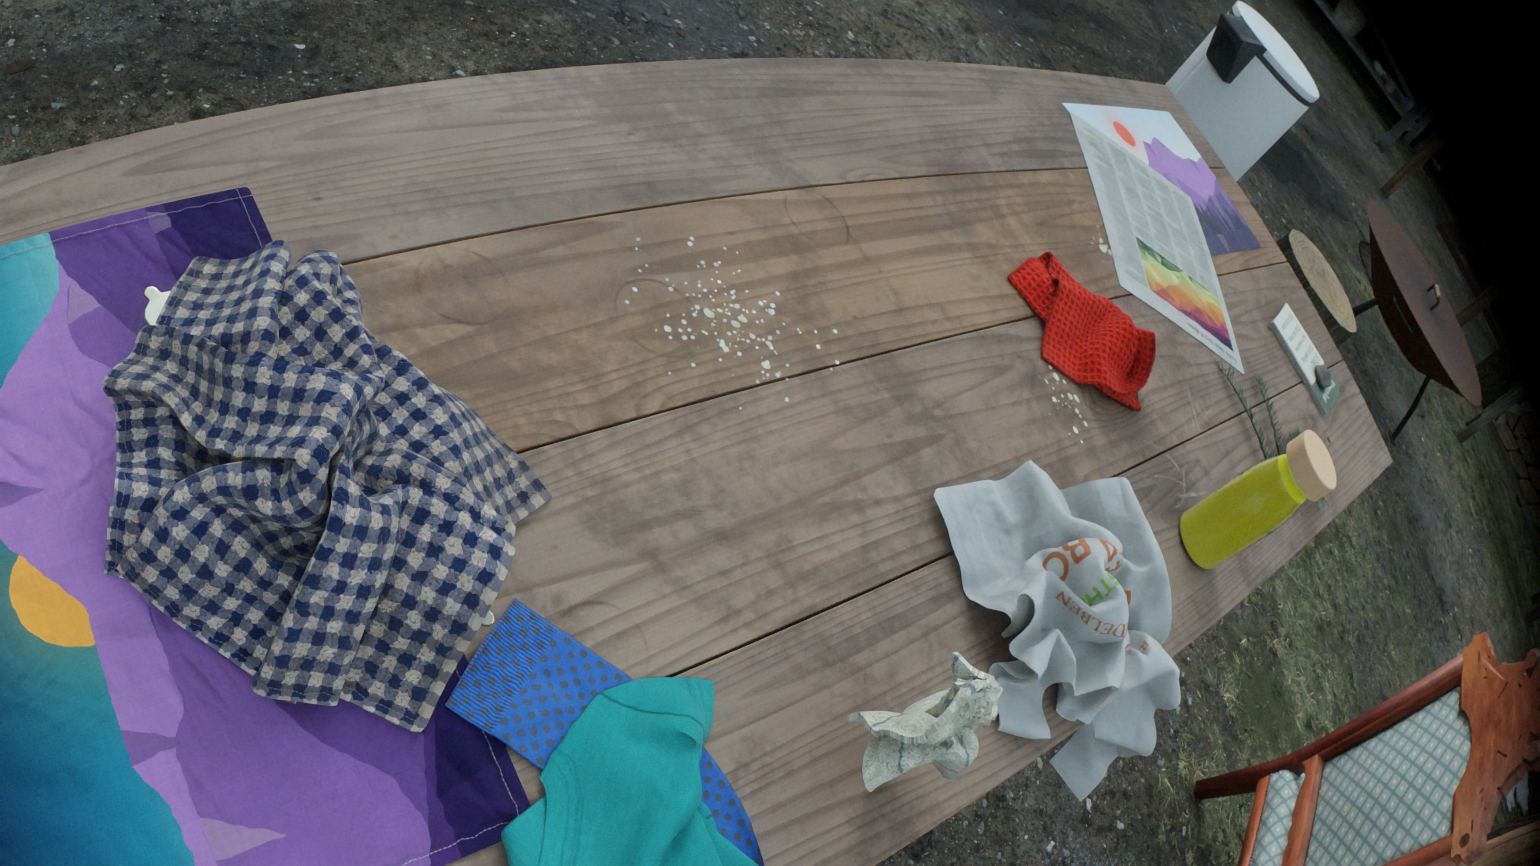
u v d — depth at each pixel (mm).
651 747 676
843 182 920
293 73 1849
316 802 657
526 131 863
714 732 711
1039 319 916
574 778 673
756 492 778
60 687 656
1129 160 1083
